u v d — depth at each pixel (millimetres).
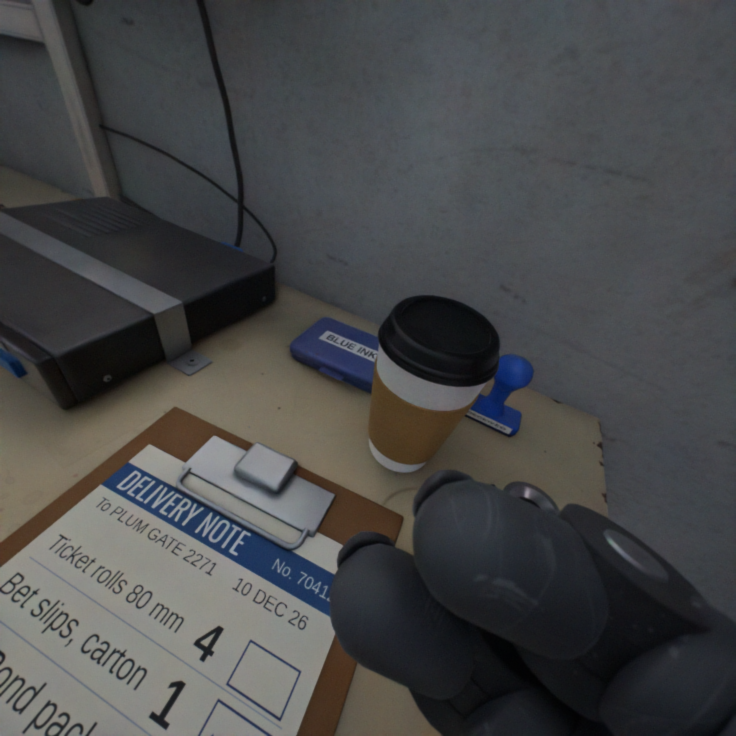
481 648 53
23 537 159
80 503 174
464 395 164
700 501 306
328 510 193
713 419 267
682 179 209
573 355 294
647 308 251
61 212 351
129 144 424
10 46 437
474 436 260
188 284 280
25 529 162
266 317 343
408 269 328
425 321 173
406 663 51
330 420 250
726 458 277
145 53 346
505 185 255
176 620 144
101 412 224
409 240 312
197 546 167
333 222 341
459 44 227
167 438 213
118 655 133
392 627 51
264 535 174
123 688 126
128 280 267
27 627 135
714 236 215
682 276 232
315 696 133
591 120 215
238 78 312
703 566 338
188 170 399
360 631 52
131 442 207
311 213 348
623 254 242
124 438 212
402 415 178
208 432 221
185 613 146
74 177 516
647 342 262
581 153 225
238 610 150
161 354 261
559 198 243
